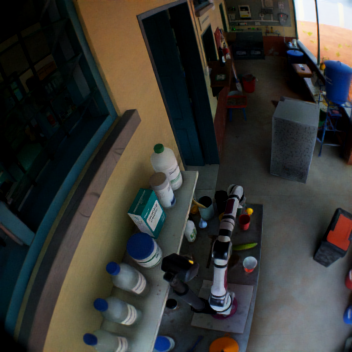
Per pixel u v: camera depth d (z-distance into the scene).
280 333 1.422
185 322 1.089
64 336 0.447
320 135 2.909
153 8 0.970
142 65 0.932
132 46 0.832
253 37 4.779
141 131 0.966
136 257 0.701
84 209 0.561
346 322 1.195
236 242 1.386
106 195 0.737
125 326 0.617
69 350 0.443
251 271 1.226
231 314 1.022
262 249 2.058
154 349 0.985
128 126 0.772
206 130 2.596
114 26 0.688
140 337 0.582
